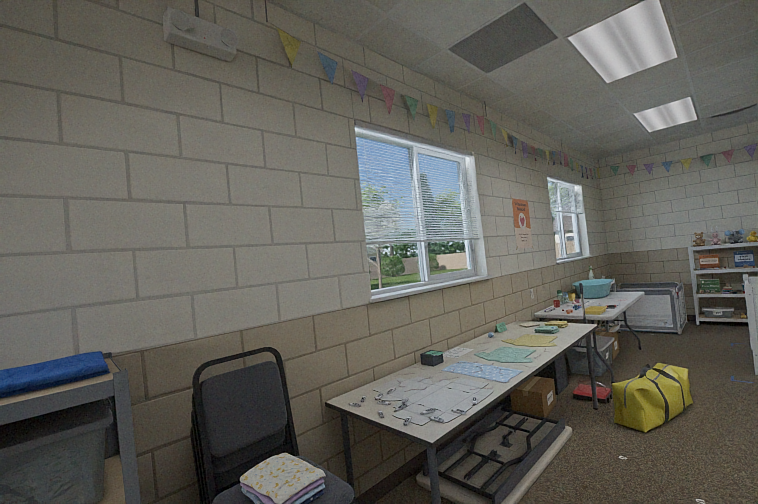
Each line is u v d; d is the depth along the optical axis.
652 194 5.896
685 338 4.713
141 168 1.429
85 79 1.321
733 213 5.178
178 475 1.422
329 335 2.001
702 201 5.431
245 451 1.386
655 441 2.422
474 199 3.257
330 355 1.994
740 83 3.572
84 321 1.260
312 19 2.087
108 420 1.001
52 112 1.246
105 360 1.243
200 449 1.296
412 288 2.680
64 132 1.265
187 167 1.553
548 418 2.708
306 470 1.208
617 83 3.345
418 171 2.877
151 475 1.357
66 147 1.266
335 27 2.184
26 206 1.178
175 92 1.544
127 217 1.382
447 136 3.029
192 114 1.587
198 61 1.625
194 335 1.516
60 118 1.261
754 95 3.935
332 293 2.044
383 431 2.221
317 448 1.881
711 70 3.221
